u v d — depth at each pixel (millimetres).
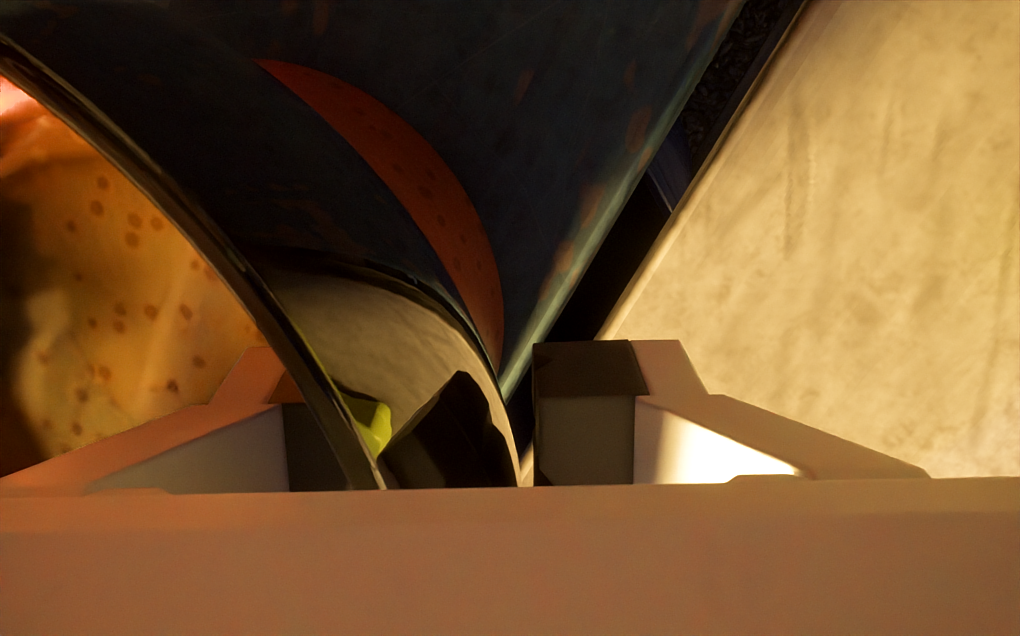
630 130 145
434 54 149
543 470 86
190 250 130
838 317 148
